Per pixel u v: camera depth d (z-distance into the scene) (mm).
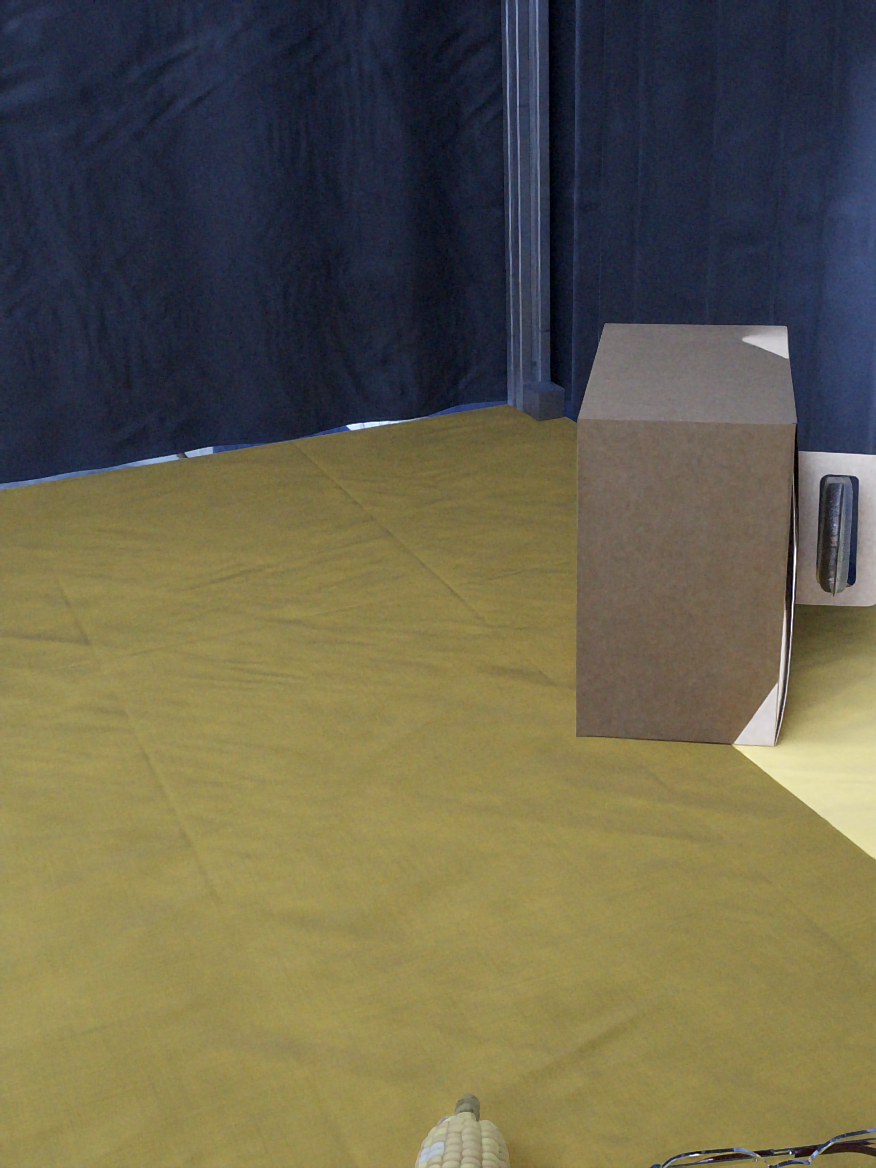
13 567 1457
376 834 1023
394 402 1814
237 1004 869
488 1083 805
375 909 947
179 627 1325
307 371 1756
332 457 1712
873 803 1036
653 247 1572
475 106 1732
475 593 1368
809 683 1194
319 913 945
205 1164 759
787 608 1188
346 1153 763
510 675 1223
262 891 968
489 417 1823
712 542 1050
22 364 1628
